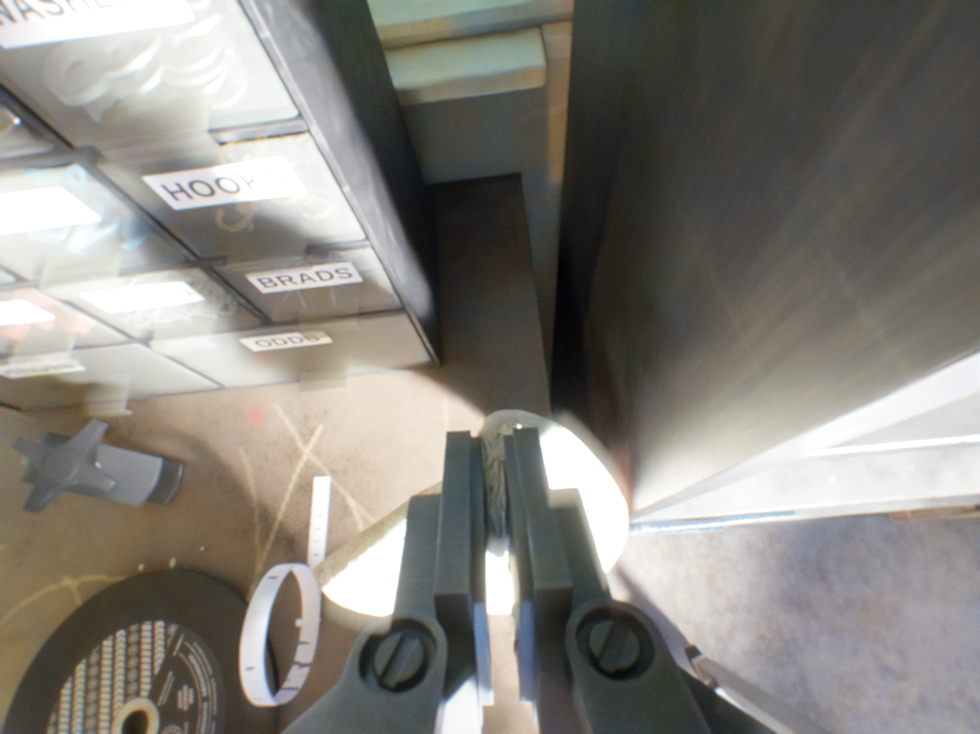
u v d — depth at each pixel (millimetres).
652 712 52
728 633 1109
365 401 420
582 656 59
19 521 410
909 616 1088
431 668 58
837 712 1038
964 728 1008
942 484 473
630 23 204
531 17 354
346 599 115
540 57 346
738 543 1175
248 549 384
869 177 81
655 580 1162
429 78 349
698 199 152
